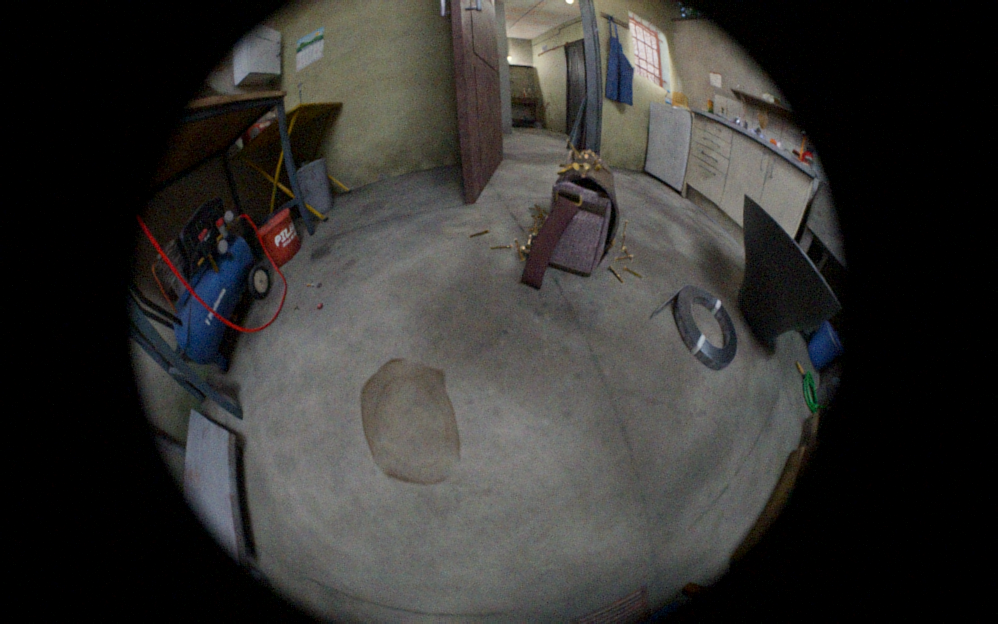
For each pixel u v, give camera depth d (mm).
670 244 683
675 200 1113
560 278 558
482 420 342
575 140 1793
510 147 1863
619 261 602
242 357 394
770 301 238
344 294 559
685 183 1119
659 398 325
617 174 1339
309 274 645
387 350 438
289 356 417
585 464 273
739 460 133
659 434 276
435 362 419
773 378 206
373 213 918
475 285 553
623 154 1458
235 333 461
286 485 190
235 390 308
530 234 699
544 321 472
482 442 316
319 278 622
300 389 361
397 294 546
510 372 400
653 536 124
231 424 226
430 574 130
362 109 912
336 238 799
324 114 810
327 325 486
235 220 359
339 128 951
